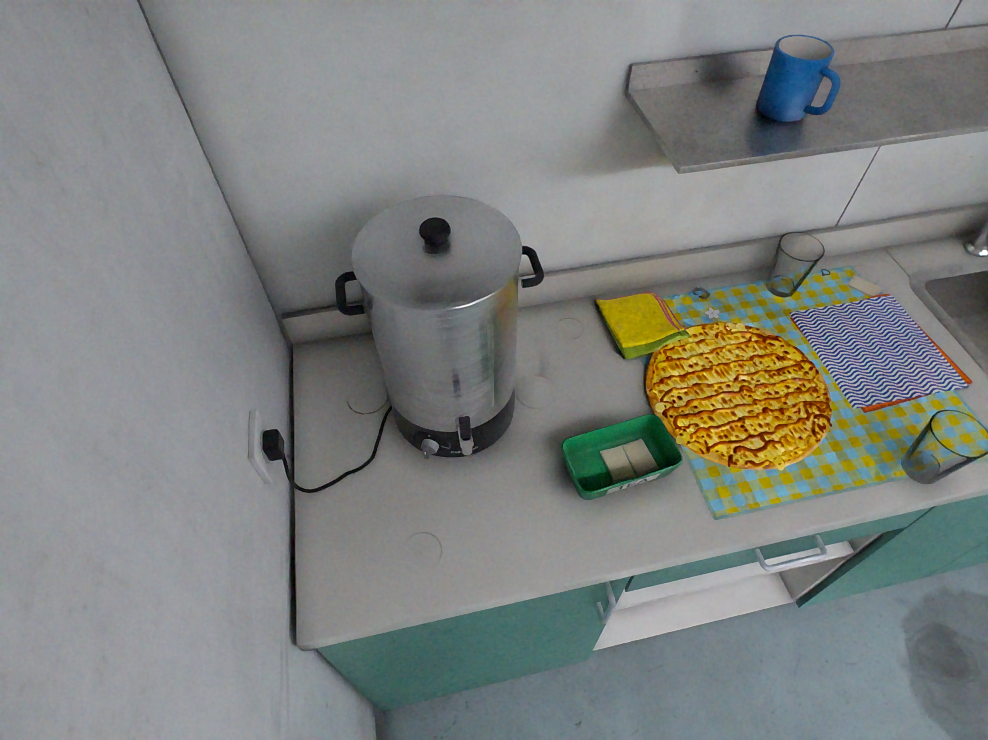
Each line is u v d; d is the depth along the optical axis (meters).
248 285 1.024
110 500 0.485
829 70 0.838
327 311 1.189
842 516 1.010
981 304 1.487
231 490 0.767
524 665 1.457
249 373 0.938
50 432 0.424
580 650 1.463
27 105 0.466
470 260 0.799
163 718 0.507
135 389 0.559
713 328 1.248
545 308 1.301
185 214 0.776
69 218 0.497
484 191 1.067
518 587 0.939
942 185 1.317
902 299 1.315
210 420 0.737
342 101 0.888
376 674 1.208
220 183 0.947
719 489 1.039
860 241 1.378
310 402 1.153
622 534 0.991
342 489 1.042
